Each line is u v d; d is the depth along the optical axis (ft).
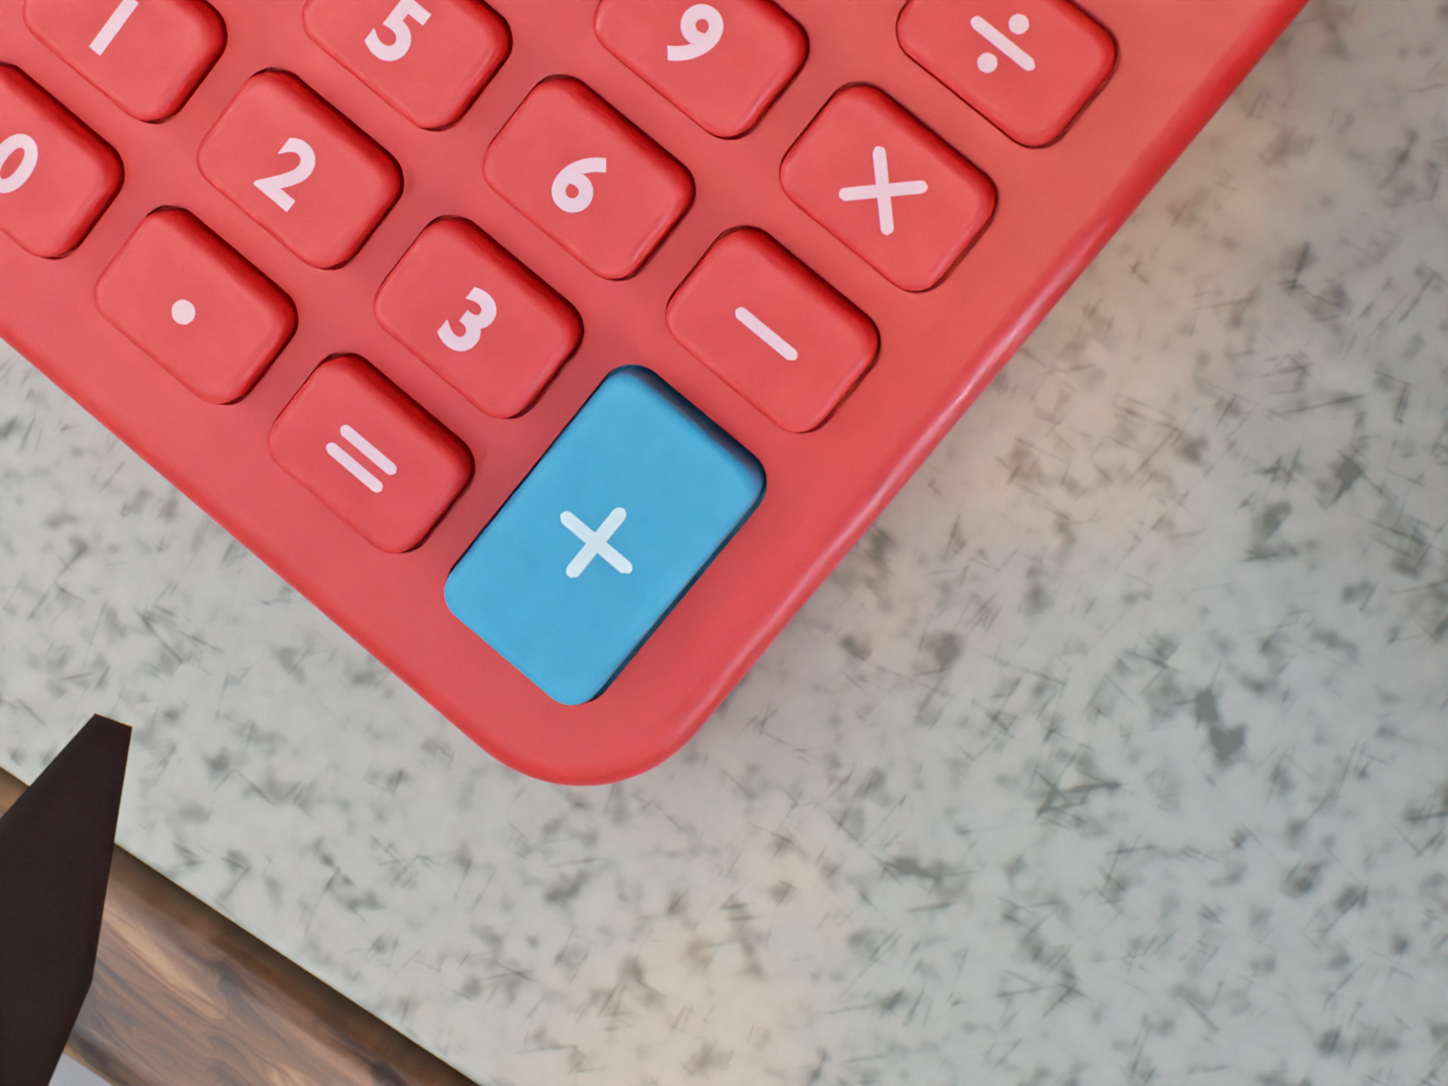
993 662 0.750
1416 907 0.734
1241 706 0.739
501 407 0.728
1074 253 0.703
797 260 0.720
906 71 0.707
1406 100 0.724
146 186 0.751
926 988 0.758
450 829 0.779
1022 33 0.691
